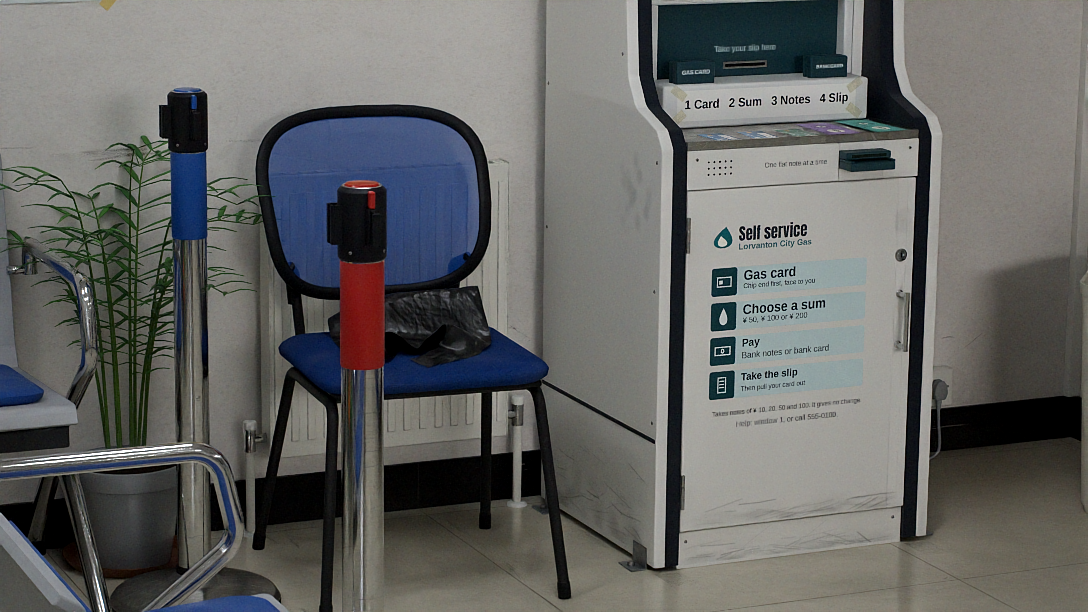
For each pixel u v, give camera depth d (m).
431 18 5.666
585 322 5.634
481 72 5.734
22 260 5.343
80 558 5.077
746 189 5.342
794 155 5.370
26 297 5.437
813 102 5.547
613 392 5.535
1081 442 5.867
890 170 5.464
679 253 5.312
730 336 5.391
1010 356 6.408
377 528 4.115
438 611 5.187
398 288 5.528
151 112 5.466
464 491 5.894
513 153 5.799
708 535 5.473
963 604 5.263
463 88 5.725
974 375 6.378
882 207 5.474
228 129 5.537
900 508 5.645
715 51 5.549
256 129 5.561
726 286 5.366
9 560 2.917
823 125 5.506
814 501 5.544
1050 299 6.422
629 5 5.349
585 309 5.629
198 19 5.468
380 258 4.029
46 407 4.921
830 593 5.320
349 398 4.069
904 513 5.639
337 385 5.072
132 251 5.404
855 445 5.557
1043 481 6.124
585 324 5.635
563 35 5.629
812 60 5.552
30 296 5.440
